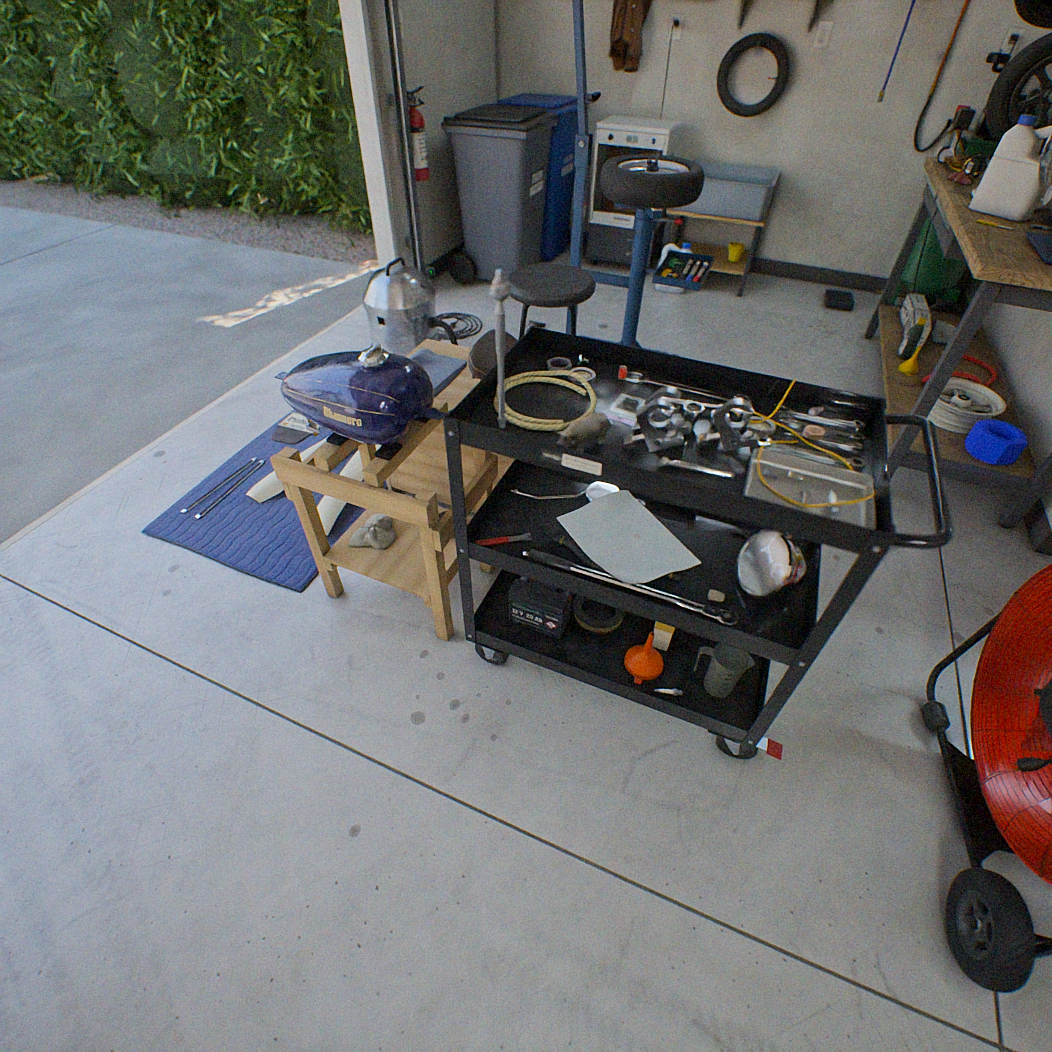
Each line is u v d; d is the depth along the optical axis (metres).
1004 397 2.326
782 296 3.549
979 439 1.985
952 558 1.930
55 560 1.888
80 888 1.198
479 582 1.838
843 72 3.013
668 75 3.334
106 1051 1.008
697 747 1.446
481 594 1.802
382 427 1.272
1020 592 1.284
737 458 1.035
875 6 2.800
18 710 1.495
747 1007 1.069
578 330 3.163
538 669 1.608
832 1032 1.040
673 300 3.478
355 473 2.136
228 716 1.494
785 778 1.389
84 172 5.105
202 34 3.893
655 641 1.487
